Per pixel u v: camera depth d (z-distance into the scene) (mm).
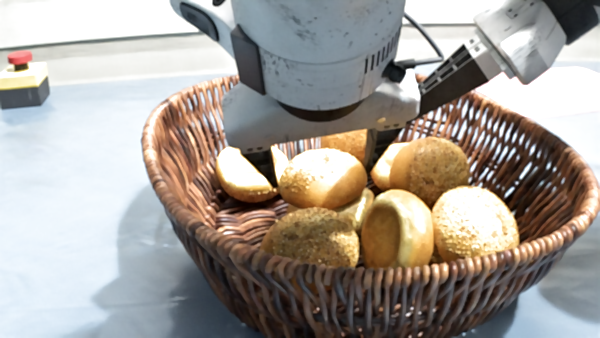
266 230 541
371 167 516
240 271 354
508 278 351
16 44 1049
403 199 439
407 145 545
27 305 458
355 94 315
